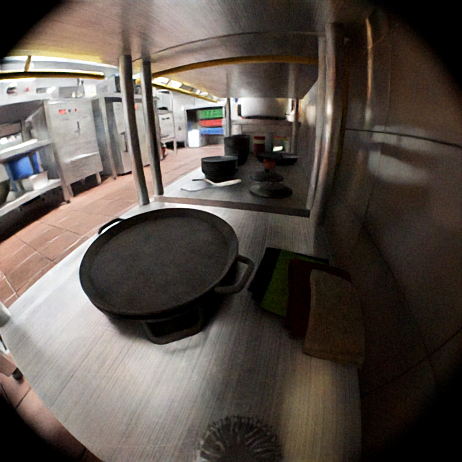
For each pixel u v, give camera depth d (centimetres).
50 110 85.7
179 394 13.7
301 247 34.2
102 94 115.5
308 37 26.3
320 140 39.0
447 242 11.0
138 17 18.1
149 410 11.9
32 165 110.5
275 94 100.9
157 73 45.7
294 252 30.8
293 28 23.8
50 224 84.2
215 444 8.1
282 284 24.0
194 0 16.2
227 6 18.3
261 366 16.3
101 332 18.9
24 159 113.0
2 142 149.1
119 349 17.3
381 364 17.0
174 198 60.4
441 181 12.0
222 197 57.8
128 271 26.1
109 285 23.4
